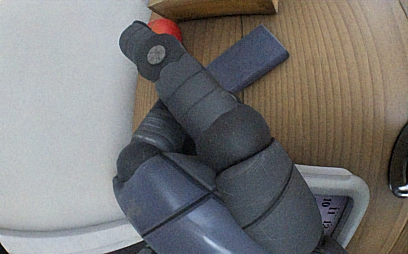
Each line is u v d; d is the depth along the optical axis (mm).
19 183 65
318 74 102
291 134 107
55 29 134
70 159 148
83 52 179
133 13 253
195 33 184
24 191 67
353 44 85
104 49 209
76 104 169
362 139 72
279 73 121
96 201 164
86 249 98
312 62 106
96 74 199
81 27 171
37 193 85
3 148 58
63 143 144
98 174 181
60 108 147
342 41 91
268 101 122
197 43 179
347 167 75
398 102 55
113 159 210
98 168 184
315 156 92
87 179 163
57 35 139
